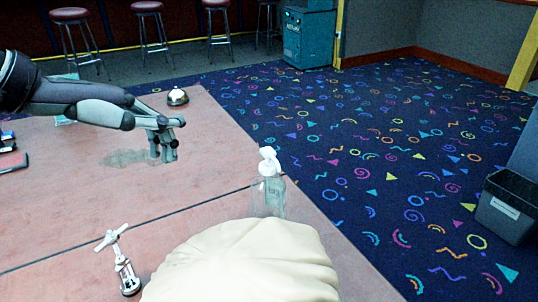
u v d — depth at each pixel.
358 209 2.074
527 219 1.717
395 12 4.280
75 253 0.664
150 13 3.695
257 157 0.962
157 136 0.469
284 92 3.600
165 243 0.689
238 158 0.957
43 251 0.667
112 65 4.273
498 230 1.887
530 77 3.903
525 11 3.478
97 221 0.739
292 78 3.958
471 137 2.850
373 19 4.143
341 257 0.666
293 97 3.493
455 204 2.124
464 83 3.926
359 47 4.247
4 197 0.801
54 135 1.050
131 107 0.391
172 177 0.877
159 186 0.845
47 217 0.747
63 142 1.015
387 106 3.347
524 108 3.364
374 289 0.606
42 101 0.325
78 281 0.611
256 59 4.545
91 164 0.921
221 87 3.694
